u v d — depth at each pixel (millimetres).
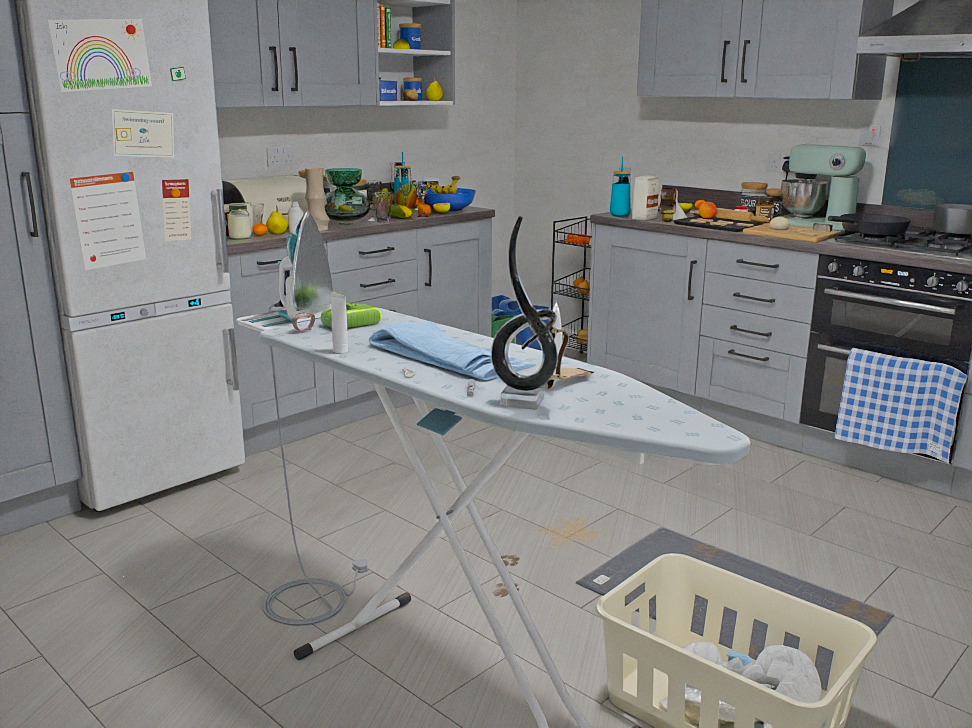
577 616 2549
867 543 2969
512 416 1600
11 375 2831
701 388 3916
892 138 3683
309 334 2119
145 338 3039
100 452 3007
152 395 3104
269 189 3739
